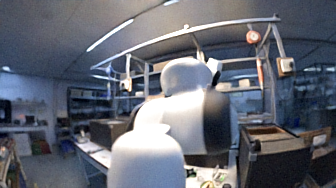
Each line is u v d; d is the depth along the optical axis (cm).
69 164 164.3
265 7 76.3
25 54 87.6
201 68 24.8
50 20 63.3
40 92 211.5
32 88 183.5
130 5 86.4
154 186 8.7
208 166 85.3
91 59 195.3
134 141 11.1
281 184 32.6
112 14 93.3
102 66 245.5
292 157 33.0
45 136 209.3
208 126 14.4
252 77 441.7
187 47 189.0
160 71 165.9
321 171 23.9
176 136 16.2
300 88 319.8
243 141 70.1
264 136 63.0
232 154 104.3
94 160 94.9
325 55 115.9
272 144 47.6
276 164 36.8
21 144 98.3
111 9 85.7
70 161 177.8
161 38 103.5
